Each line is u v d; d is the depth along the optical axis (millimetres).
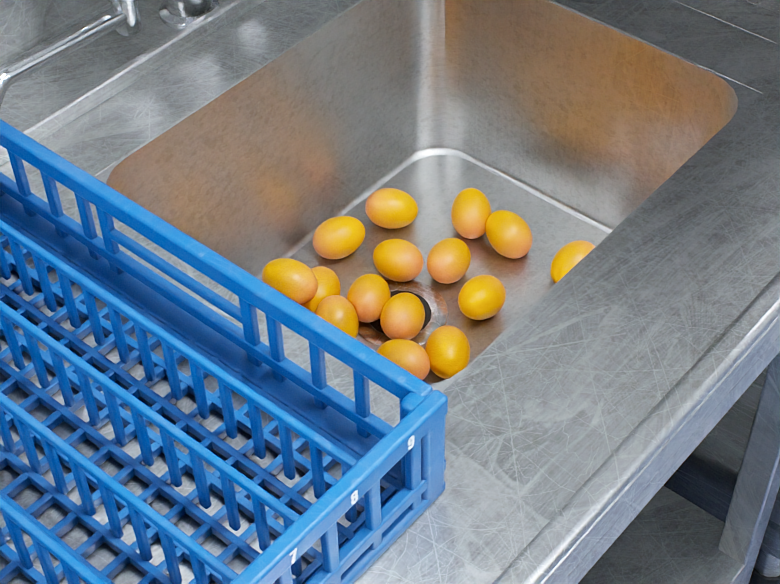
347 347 871
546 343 1004
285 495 898
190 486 918
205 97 1221
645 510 1702
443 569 869
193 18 1293
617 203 1422
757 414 1471
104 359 985
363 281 1347
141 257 1000
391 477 906
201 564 803
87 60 1264
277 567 762
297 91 1316
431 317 1367
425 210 1480
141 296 1029
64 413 950
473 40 1428
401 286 1398
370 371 865
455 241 1385
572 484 914
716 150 1157
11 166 1158
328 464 917
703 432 1001
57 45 1181
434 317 1366
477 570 868
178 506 893
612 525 927
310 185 1411
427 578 864
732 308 1026
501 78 1432
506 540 883
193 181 1256
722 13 1300
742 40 1268
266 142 1316
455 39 1440
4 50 1256
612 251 1072
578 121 1391
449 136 1536
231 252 1357
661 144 1331
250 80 1251
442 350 1284
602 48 1311
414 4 1400
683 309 1026
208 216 1299
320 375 921
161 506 907
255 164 1319
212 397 958
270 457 934
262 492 818
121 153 1168
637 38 1274
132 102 1218
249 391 875
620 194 1411
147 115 1204
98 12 1319
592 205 1450
